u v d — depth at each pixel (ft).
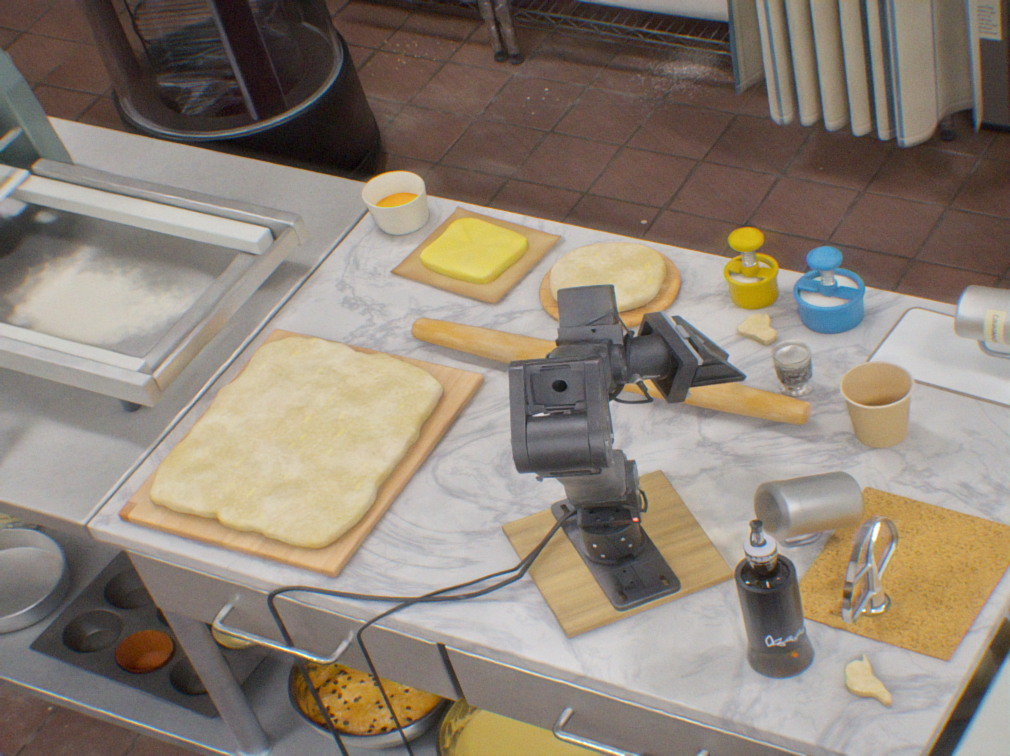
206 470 8.902
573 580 8.314
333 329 9.558
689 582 8.220
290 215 9.655
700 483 8.612
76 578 11.575
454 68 15.479
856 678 7.809
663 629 8.141
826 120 13.453
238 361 9.510
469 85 15.315
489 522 8.641
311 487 8.746
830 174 14.082
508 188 14.479
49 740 11.865
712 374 8.535
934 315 9.043
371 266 9.808
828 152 14.233
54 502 9.089
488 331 9.203
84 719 11.927
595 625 8.169
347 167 14.330
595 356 7.356
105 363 9.175
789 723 7.764
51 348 9.371
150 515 8.882
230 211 9.749
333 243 9.960
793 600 7.599
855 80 13.080
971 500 8.341
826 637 8.000
